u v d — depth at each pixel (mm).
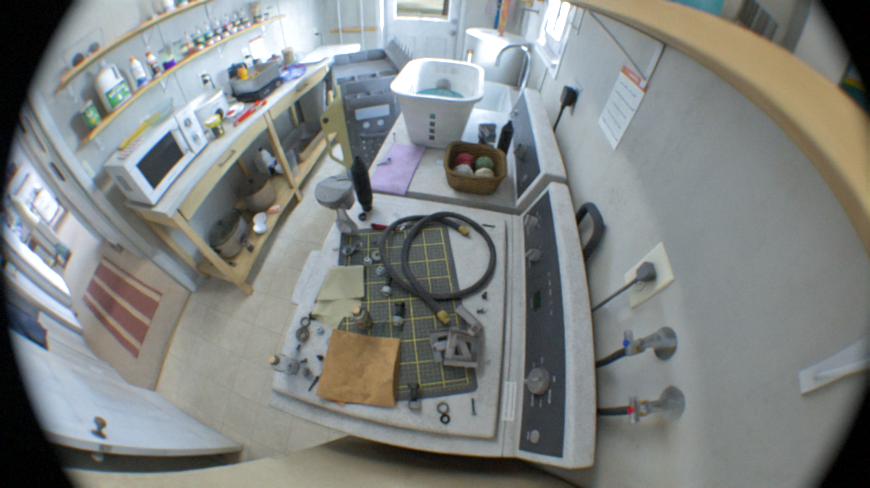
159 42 630
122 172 557
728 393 172
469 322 574
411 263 664
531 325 577
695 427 200
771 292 149
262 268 1603
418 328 570
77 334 769
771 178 155
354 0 2011
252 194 1530
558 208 632
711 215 263
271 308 1452
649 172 420
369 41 2434
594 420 353
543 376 449
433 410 472
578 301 487
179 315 1283
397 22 2305
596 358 507
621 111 517
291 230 1809
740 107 188
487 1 1895
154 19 440
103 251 1384
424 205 818
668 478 197
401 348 540
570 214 624
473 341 539
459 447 450
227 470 182
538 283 608
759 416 114
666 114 358
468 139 1054
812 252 97
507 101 1572
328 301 581
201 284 1455
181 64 765
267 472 235
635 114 462
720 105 226
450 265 670
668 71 332
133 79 578
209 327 1296
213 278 1499
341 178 579
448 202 870
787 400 86
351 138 1372
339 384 469
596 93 648
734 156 214
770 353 131
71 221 1461
